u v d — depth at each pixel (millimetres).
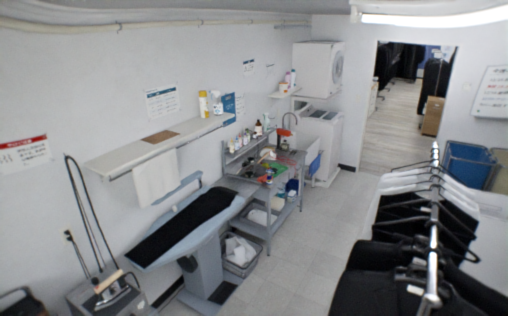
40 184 1375
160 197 1899
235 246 2921
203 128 2061
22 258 1397
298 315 2312
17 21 1170
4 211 1292
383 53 7086
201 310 2312
